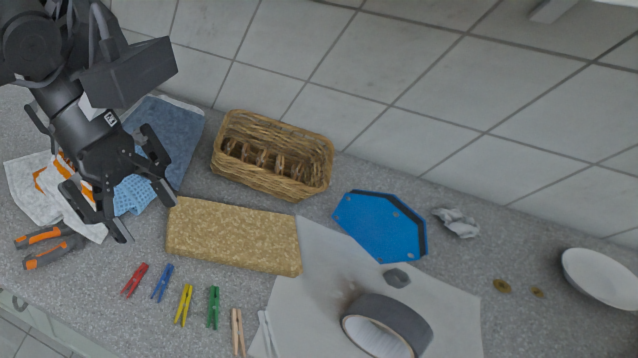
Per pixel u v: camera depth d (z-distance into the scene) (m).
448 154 0.652
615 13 0.432
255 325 0.548
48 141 0.779
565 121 0.533
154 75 0.263
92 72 0.261
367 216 0.592
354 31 0.580
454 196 0.684
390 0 0.528
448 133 0.625
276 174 0.623
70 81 0.356
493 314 0.554
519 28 0.483
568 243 0.624
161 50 0.262
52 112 0.367
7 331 1.387
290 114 0.749
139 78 0.255
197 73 0.786
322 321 0.550
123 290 0.573
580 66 0.481
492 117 0.575
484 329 0.542
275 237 0.601
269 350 0.518
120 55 0.272
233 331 0.537
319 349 0.527
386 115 0.654
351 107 0.675
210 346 0.531
